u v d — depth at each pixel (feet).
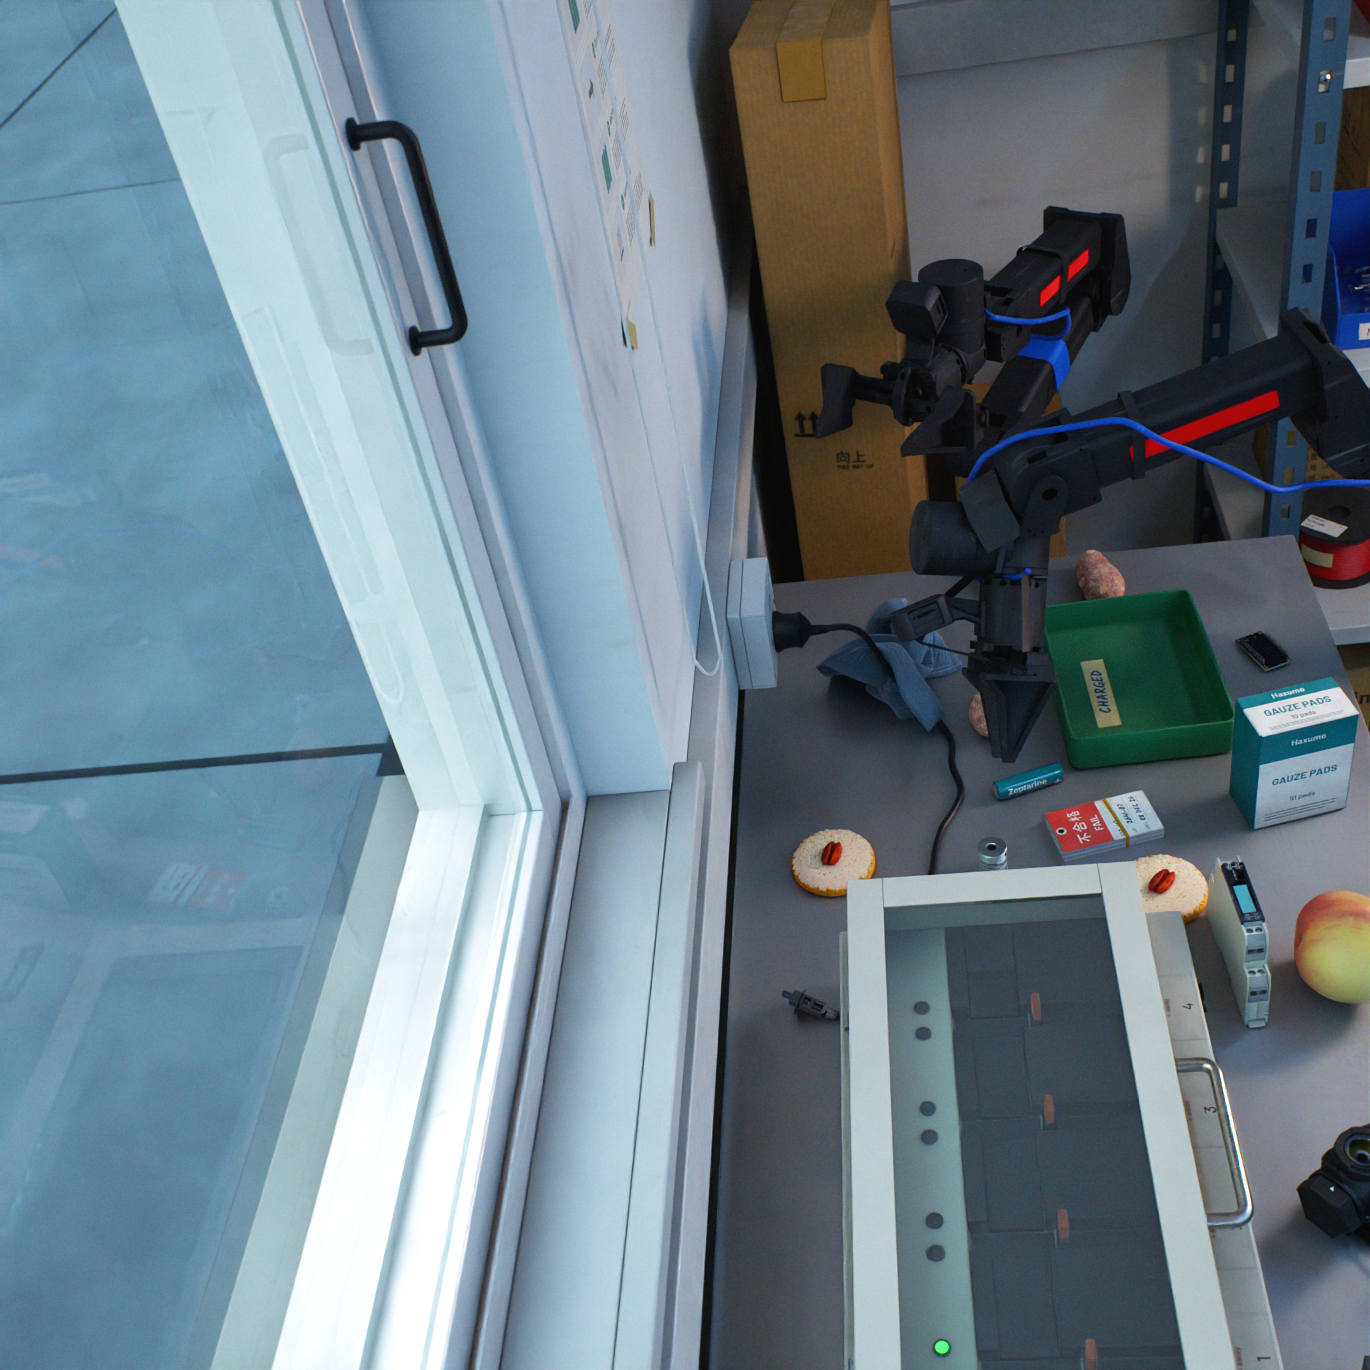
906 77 6.722
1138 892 3.955
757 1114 4.117
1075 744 4.790
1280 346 4.211
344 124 2.740
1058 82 6.700
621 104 4.105
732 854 5.048
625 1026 3.465
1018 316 5.255
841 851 4.681
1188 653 5.155
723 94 6.722
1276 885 4.406
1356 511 6.679
